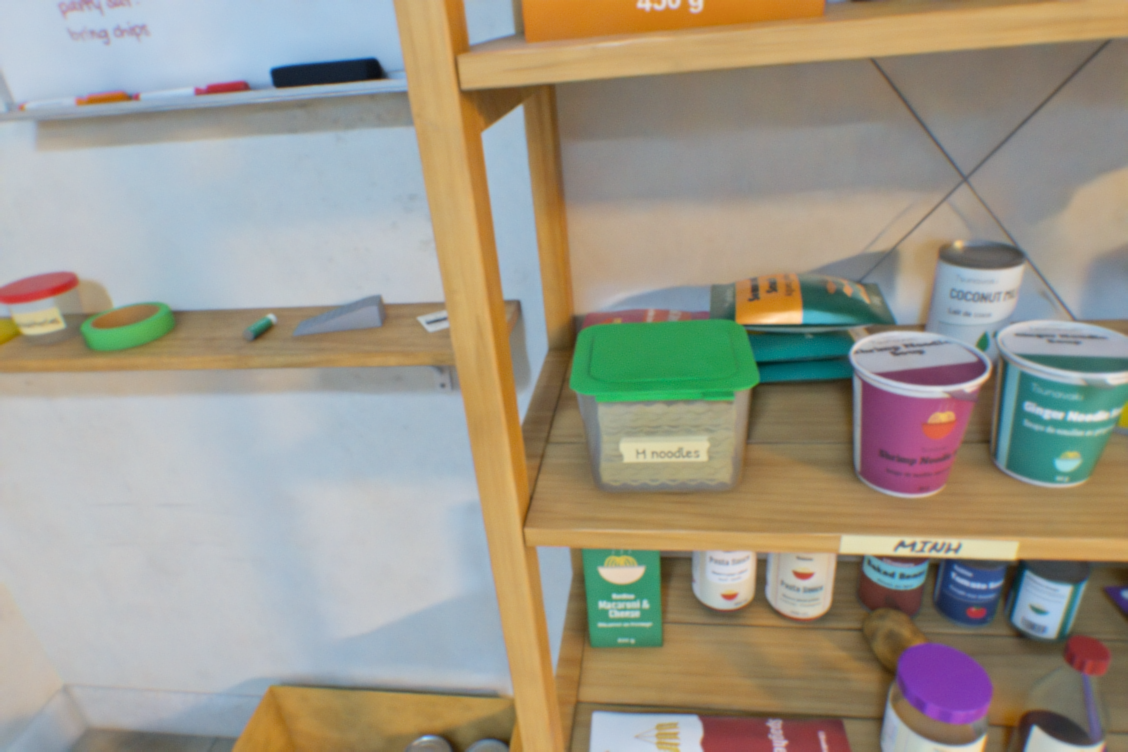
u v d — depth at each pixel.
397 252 0.887
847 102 0.741
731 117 0.763
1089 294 0.801
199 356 0.820
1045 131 0.730
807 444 0.629
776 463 0.608
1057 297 0.785
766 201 0.799
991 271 0.674
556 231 0.784
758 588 0.967
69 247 0.946
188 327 0.904
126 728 1.444
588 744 0.785
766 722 0.762
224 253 0.920
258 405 1.028
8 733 1.302
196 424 1.060
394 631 1.218
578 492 0.596
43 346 0.889
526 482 0.582
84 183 0.899
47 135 0.875
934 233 0.792
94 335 0.849
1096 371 0.498
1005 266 0.670
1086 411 0.507
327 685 1.312
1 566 1.274
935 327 0.731
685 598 0.962
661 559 1.033
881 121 0.746
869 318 0.662
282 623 1.247
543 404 0.733
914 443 0.522
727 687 0.834
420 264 0.891
